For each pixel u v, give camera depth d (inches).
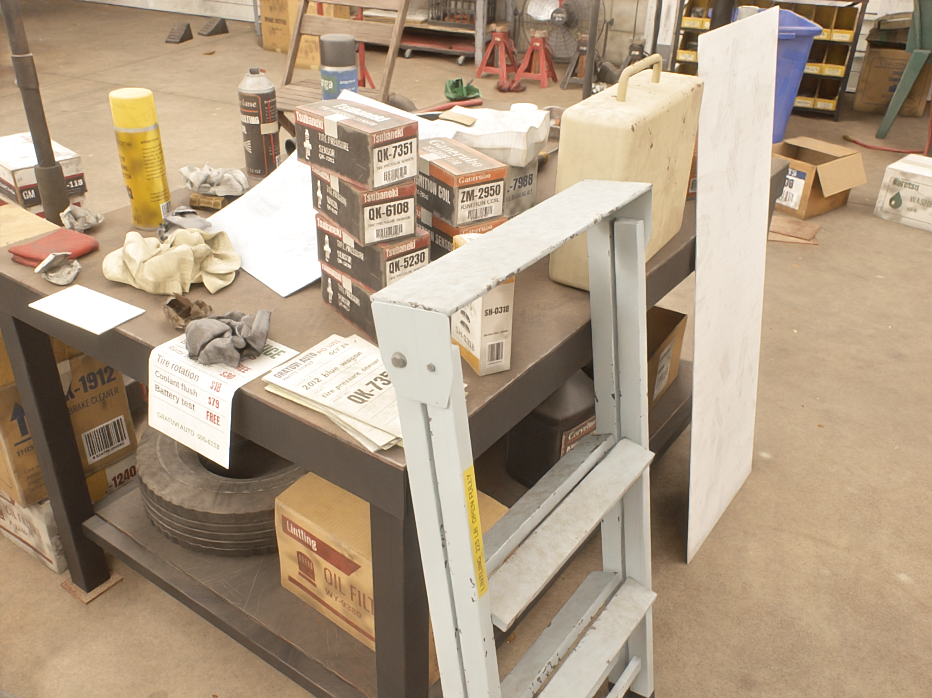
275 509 52.73
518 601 37.72
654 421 72.92
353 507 51.54
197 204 57.61
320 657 51.21
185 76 199.49
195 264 49.20
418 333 31.25
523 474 64.83
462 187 41.88
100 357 46.54
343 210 41.27
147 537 59.59
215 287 47.44
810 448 81.36
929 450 81.55
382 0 118.84
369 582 48.84
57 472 57.95
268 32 222.22
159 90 188.16
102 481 65.98
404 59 220.50
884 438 83.03
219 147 155.23
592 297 45.45
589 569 67.12
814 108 179.22
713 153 55.96
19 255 50.02
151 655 59.25
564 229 36.73
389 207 40.24
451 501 34.19
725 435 69.37
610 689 57.28
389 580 39.43
